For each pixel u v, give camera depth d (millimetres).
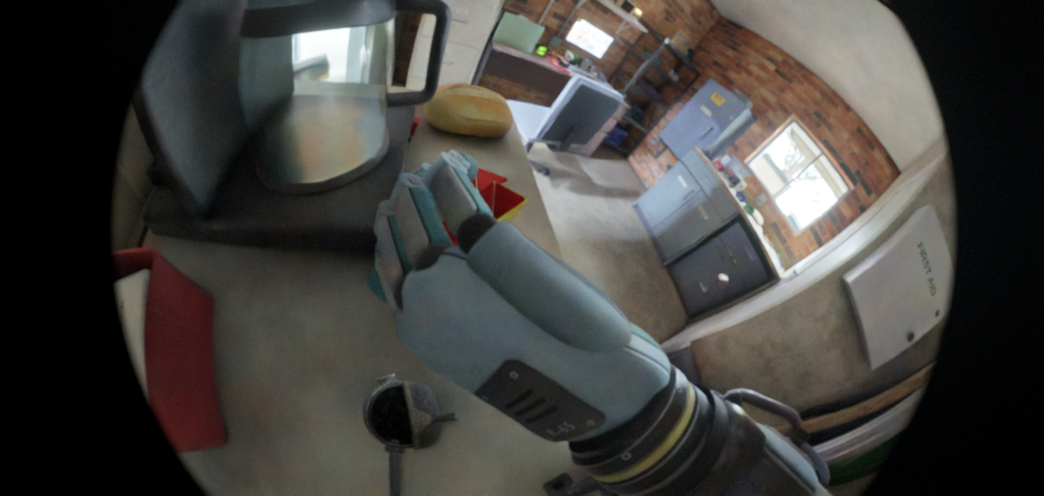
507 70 1911
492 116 277
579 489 86
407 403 90
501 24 1225
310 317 112
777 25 847
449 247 79
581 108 1126
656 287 1780
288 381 80
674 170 1892
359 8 67
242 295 85
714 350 843
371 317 137
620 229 1991
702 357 888
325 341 110
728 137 1784
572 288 68
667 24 1631
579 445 68
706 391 76
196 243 65
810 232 1159
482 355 66
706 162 1613
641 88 2316
